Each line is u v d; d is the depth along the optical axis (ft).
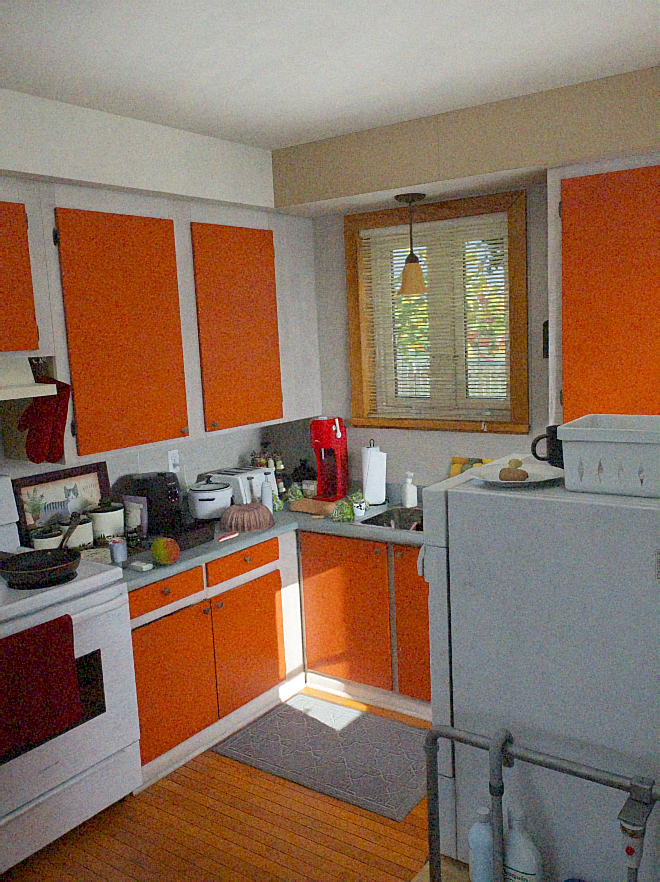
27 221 9.204
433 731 4.933
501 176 10.579
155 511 11.683
